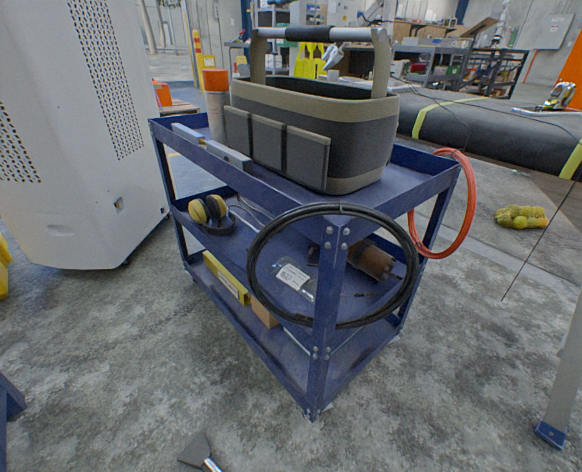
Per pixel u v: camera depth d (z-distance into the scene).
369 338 0.959
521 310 1.190
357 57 5.471
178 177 2.177
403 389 0.895
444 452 0.760
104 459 0.718
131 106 1.216
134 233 1.300
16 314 1.073
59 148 0.913
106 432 0.767
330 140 0.505
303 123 0.543
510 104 0.868
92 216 1.059
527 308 1.201
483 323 1.125
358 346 0.932
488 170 2.577
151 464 0.714
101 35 1.025
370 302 0.742
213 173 0.665
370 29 0.468
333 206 0.408
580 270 1.428
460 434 0.797
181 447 0.746
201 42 5.607
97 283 1.222
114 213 1.159
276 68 4.378
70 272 1.271
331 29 0.540
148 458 0.724
